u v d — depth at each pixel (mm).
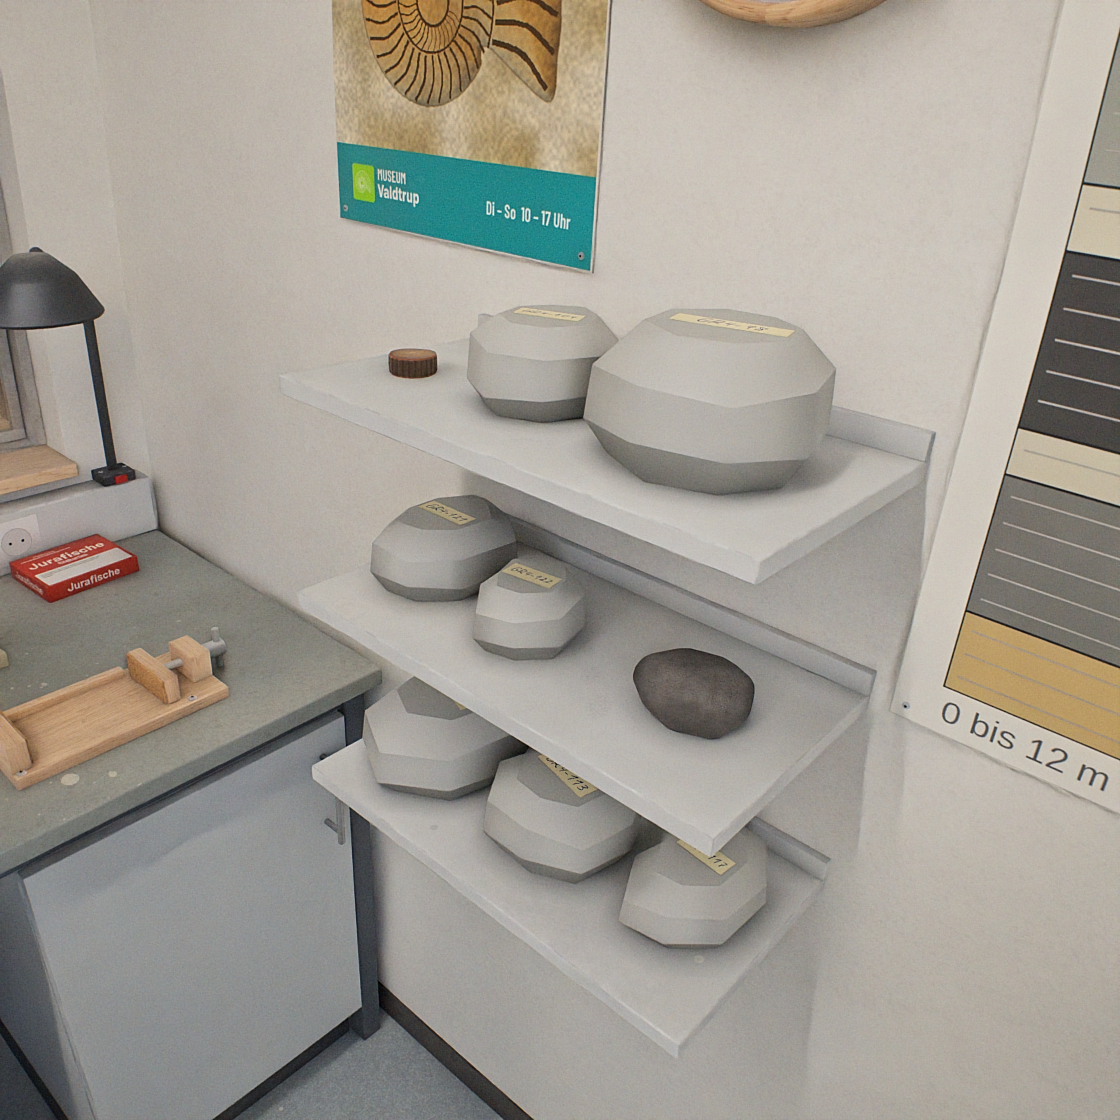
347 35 1096
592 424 751
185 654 1329
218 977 1435
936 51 701
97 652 1426
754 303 867
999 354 736
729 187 848
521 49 942
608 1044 1401
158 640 1465
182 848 1296
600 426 734
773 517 674
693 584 1017
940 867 924
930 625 846
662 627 998
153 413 1735
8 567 1614
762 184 826
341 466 1390
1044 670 790
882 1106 1074
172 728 1275
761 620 973
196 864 1325
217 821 1328
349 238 1216
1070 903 844
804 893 996
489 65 975
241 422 1538
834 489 730
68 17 1442
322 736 1429
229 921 1413
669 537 655
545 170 970
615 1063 1405
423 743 1056
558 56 917
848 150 769
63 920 1185
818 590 917
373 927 1711
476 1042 1673
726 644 975
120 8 1403
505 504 1178
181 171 1425
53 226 1535
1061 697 788
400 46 1047
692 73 837
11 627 1472
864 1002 1043
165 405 1694
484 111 998
